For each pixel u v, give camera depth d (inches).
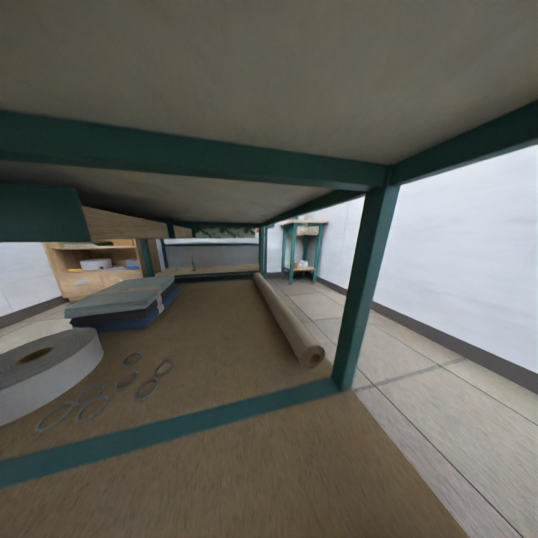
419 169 8.09
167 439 11.16
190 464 9.93
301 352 16.47
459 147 6.68
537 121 4.99
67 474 9.52
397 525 7.82
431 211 30.30
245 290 42.32
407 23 3.21
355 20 3.16
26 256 40.24
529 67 4.04
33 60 3.86
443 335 29.29
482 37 3.43
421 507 8.34
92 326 23.13
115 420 12.32
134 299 23.21
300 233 61.65
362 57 3.81
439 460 14.41
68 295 48.34
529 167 20.30
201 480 9.28
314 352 16.28
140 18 3.13
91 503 8.48
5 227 9.51
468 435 16.22
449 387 21.39
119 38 3.44
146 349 20.12
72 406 13.20
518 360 21.72
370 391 20.85
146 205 21.49
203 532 7.64
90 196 16.72
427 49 3.65
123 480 9.28
